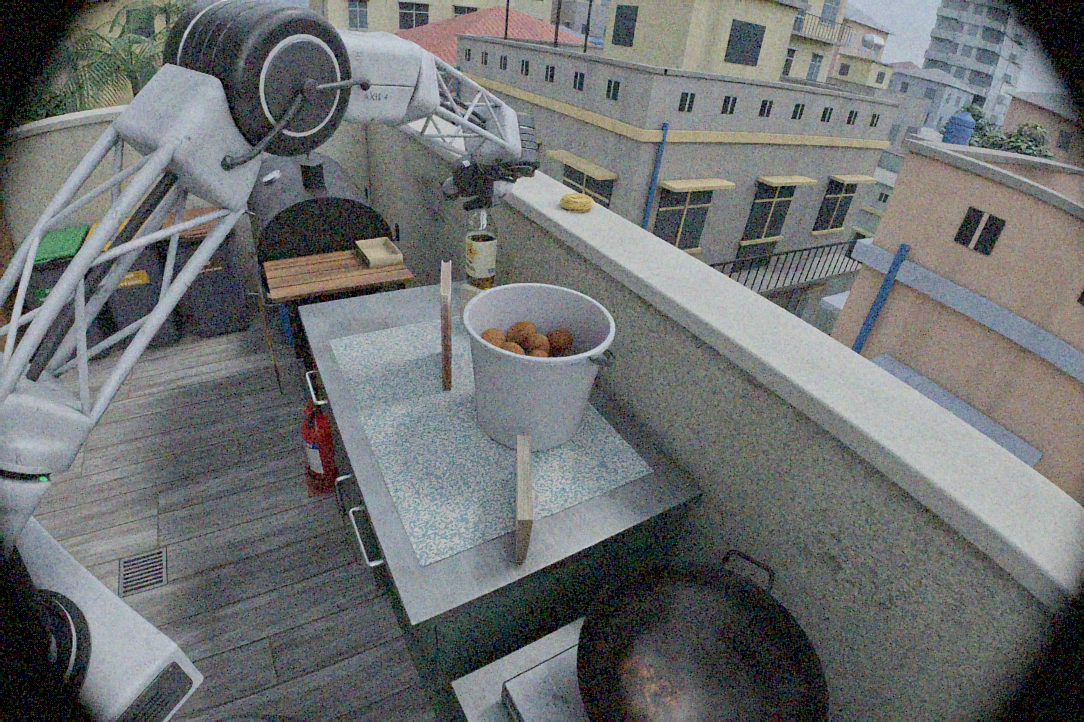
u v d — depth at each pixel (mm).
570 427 972
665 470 972
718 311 897
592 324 1008
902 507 642
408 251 2459
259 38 320
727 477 925
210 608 1388
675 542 1039
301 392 2238
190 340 2468
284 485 1805
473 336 851
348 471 1282
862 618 724
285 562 1553
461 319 1347
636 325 1059
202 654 1274
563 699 711
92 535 1507
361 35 427
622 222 1245
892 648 683
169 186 360
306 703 1219
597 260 1095
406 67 472
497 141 669
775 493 834
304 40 349
